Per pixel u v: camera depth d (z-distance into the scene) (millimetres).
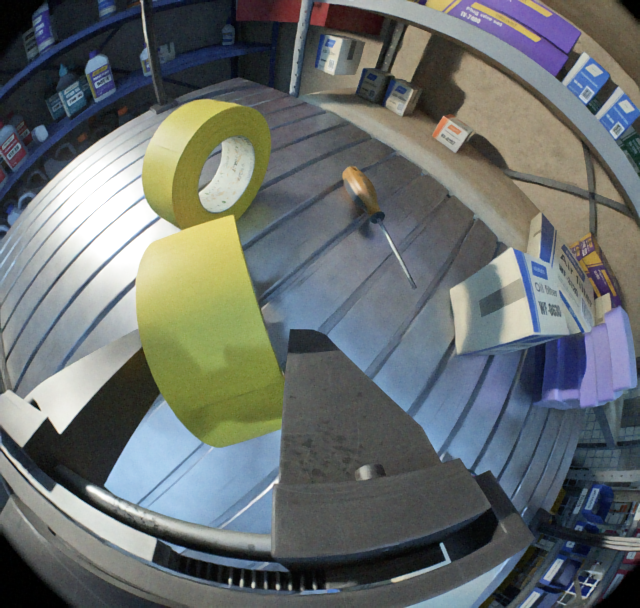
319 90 867
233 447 158
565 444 206
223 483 142
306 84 876
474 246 306
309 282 231
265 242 239
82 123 477
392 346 234
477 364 232
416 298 248
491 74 392
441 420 200
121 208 219
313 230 256
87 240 191
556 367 200
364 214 286
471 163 545
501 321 172
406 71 573
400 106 547
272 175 280
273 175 280
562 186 455
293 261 236
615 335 123
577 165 377
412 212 302
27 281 138
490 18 121
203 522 118
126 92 412
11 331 102
